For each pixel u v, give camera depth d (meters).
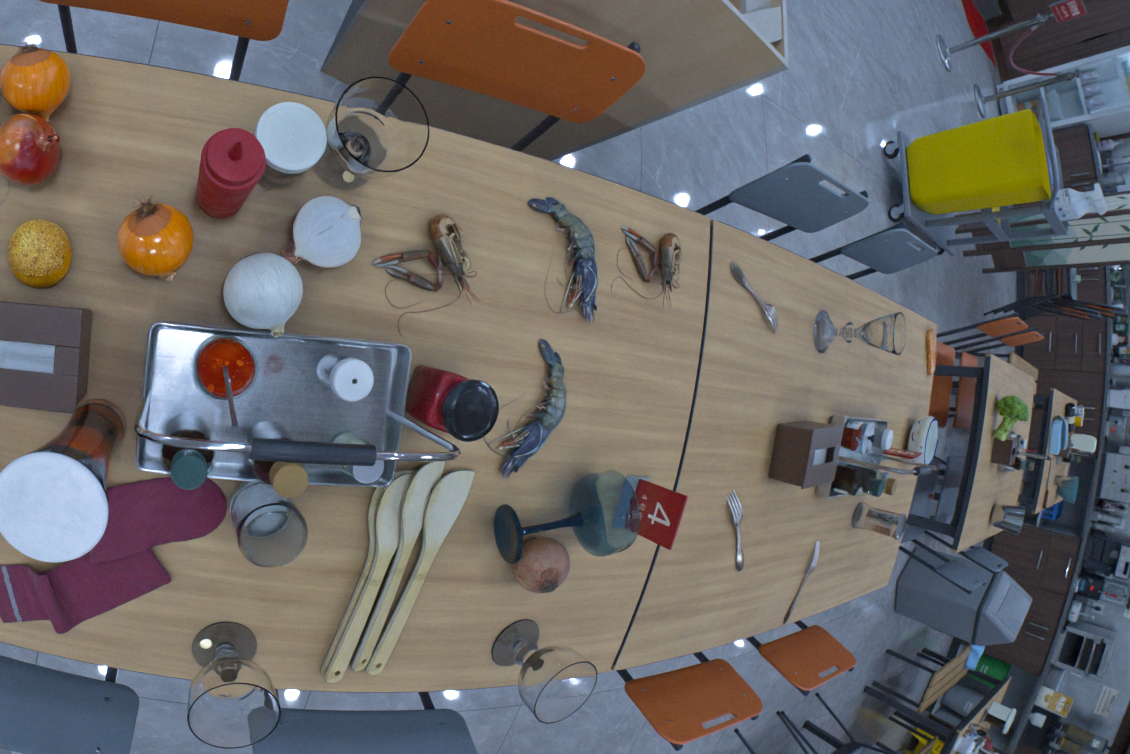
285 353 0.590
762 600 0.563
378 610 0.555
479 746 1.243
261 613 0.572
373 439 0.585
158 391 0.587
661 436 0.588
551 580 0.508
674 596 0.568
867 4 1.495
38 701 0.605
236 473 0.564
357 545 0.578
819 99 1.427
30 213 0.604
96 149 0.610
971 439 0.629
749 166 1.394
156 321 0.581
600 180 0.613
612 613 0.568
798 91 1.426
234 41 1.396
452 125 1.302
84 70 0.616
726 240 0.610
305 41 1.398
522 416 0.590
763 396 0.592
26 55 0.543
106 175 0.607
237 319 0.546
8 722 0.557
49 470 0.338
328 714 0.656
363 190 0.608
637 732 1.230
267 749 0.586
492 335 0.597
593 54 0.589
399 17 1.010
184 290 0.599
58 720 0.581
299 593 0.574
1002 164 0.692
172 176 0.608
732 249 0.609
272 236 0.604
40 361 0.533
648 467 0.585
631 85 0.615
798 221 0.703
